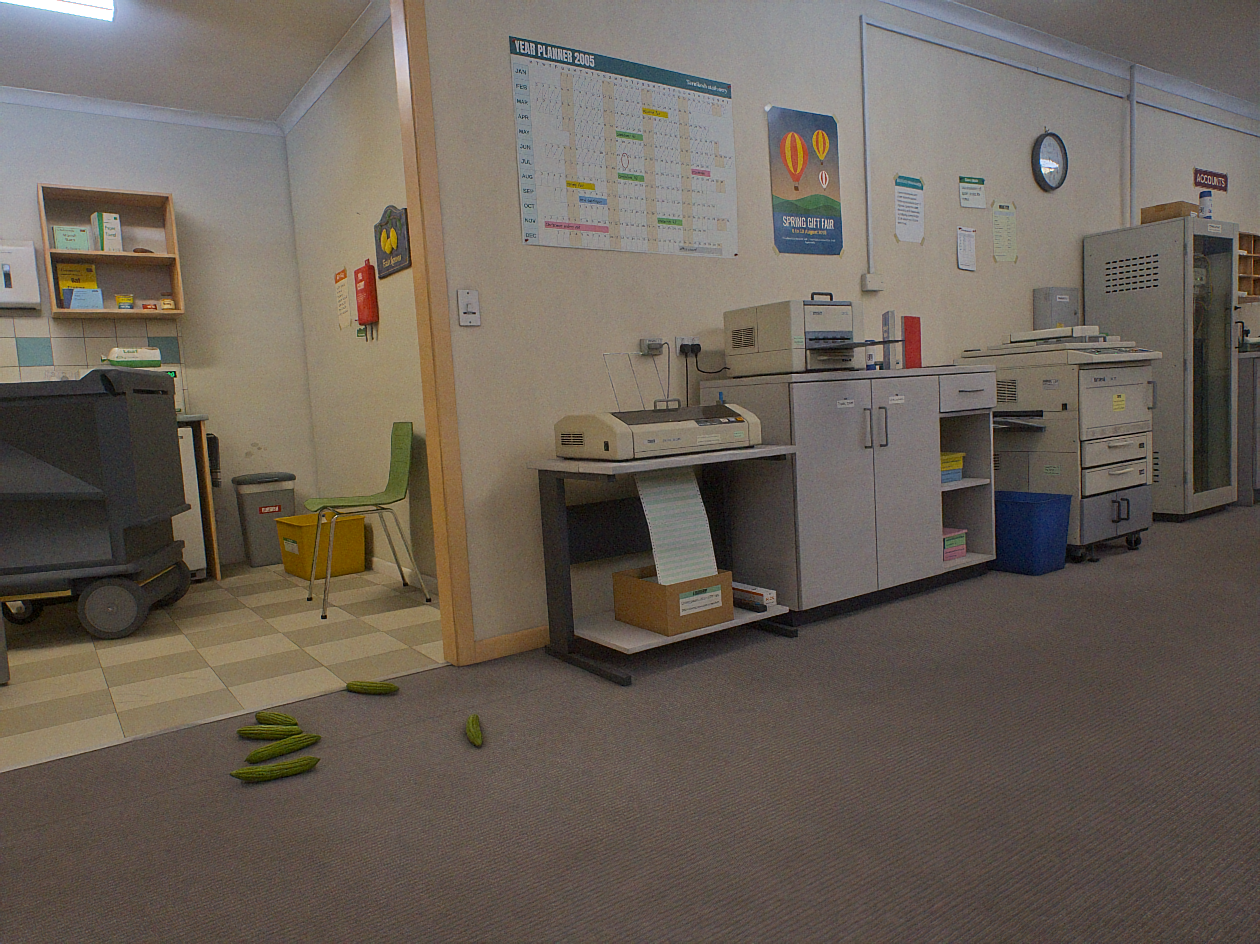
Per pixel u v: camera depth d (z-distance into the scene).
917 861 1.548
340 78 4.396
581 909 1.462
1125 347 4.070
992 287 4.517
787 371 3.081
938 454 3.440
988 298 4.501
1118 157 5.189
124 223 4.845
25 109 4.586
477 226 2.854
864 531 3.205
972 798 1.767
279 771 2.056
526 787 1.937
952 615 3.138
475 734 2.191
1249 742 1.956
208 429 5.143
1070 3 4.238
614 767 2.014
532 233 2.968
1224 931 1.314
